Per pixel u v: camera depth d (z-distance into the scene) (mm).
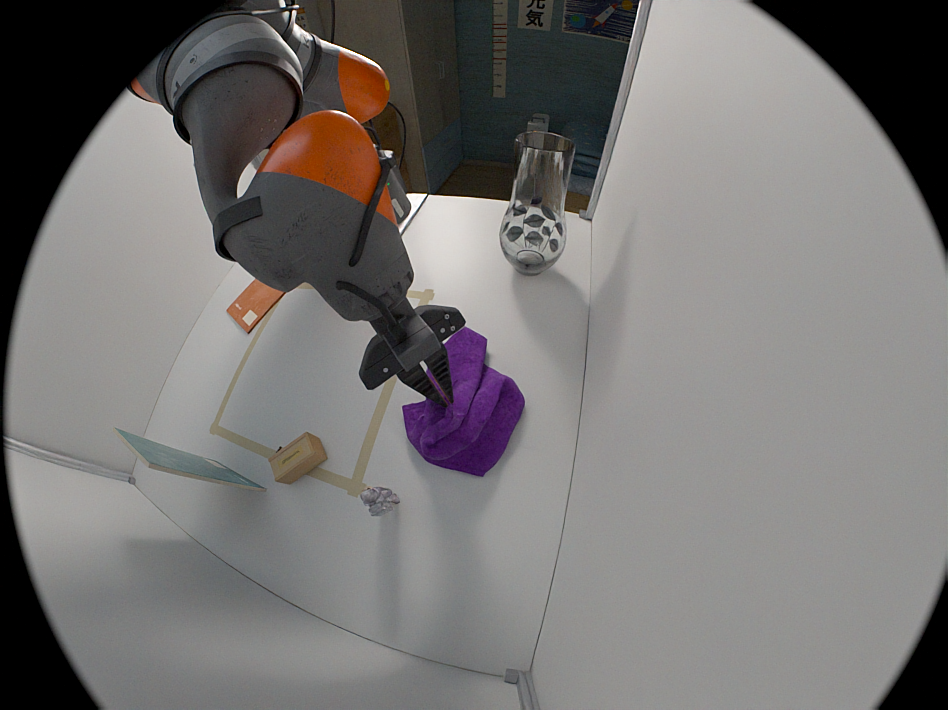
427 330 255
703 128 142
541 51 1140
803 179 64
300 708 175
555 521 447
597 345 472
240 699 144
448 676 334
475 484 468
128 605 145
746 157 102
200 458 409
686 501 156
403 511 453
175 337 555
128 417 436
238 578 378
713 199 148
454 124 1754
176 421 506
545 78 1345
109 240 262
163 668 114
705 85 120
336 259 207
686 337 190
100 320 306
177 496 443
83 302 246
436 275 622
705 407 156
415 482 469
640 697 120
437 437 420
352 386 529
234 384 536
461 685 316
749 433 113
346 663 291
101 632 84
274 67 102
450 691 296
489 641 382
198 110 88
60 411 228
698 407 164
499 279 615
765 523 89
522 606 401
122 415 416
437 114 1466
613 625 193
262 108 128
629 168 364
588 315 582
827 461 64
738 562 98
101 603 111
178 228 447
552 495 461
